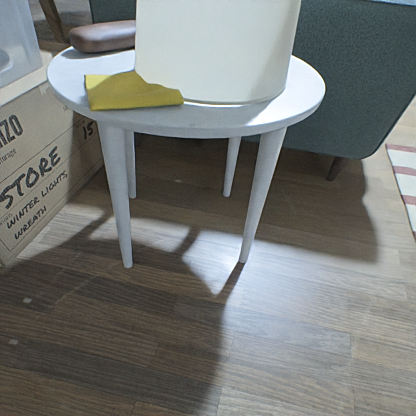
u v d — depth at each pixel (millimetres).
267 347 676
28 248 820
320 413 592
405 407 609
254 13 359
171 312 719
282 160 1195
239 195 1031
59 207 914
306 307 752
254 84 426
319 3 682
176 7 360
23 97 667
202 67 398
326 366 655
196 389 607
